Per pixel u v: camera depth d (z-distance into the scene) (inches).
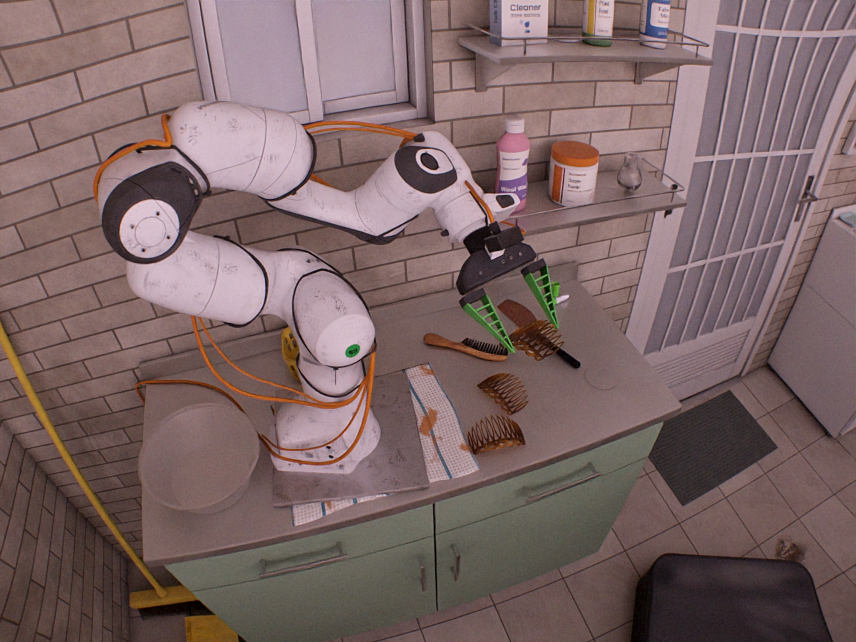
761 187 58.08
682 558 56.87
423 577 45.43
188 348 46.89
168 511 36.25
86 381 45.13
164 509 36.37
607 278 58.47
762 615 49.11
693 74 44.68
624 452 45.32
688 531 66.22
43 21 26.35
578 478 45.35
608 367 46.03
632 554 64.84
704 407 83.08
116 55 29.53
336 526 36.23
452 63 38.05
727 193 57.25
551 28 38.11
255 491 37.87
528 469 39.29
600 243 54.72
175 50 30.95
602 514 53.64
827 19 44.60
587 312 51.78
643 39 33.12
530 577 59.75
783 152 55.49
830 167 59.90
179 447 39.82
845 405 70.05
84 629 46.80
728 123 50.39
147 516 35.79
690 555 57.00
